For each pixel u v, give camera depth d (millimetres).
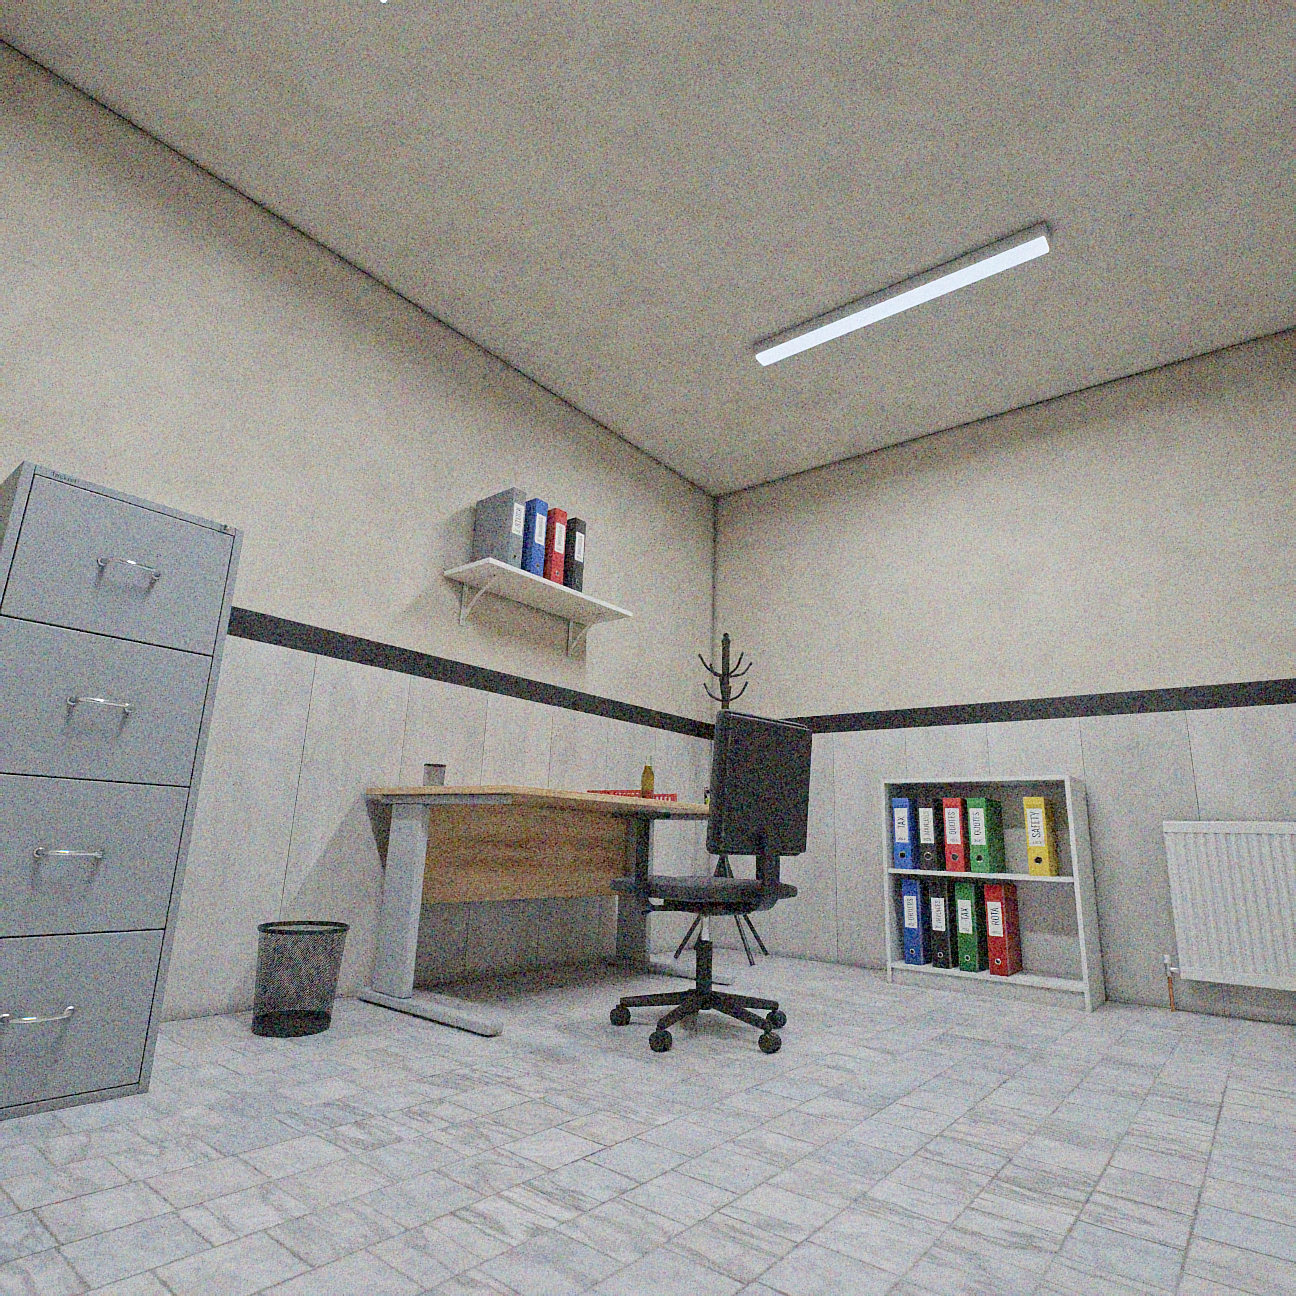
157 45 2235
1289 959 2760
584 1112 1652
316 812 2692
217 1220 1135
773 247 2921
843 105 2346
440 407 3357
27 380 2184
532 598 3510
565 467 3950
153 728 1759
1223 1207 1297
